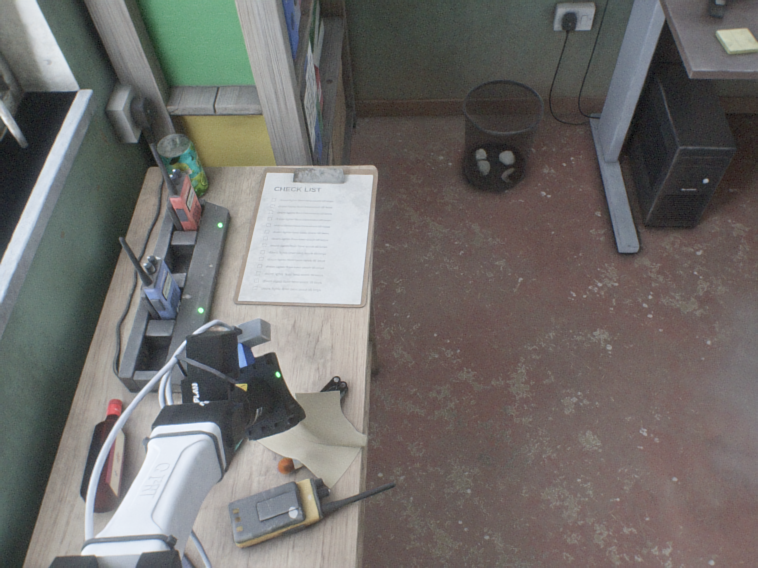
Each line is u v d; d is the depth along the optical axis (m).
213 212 1.163
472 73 2.333
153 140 1.287
